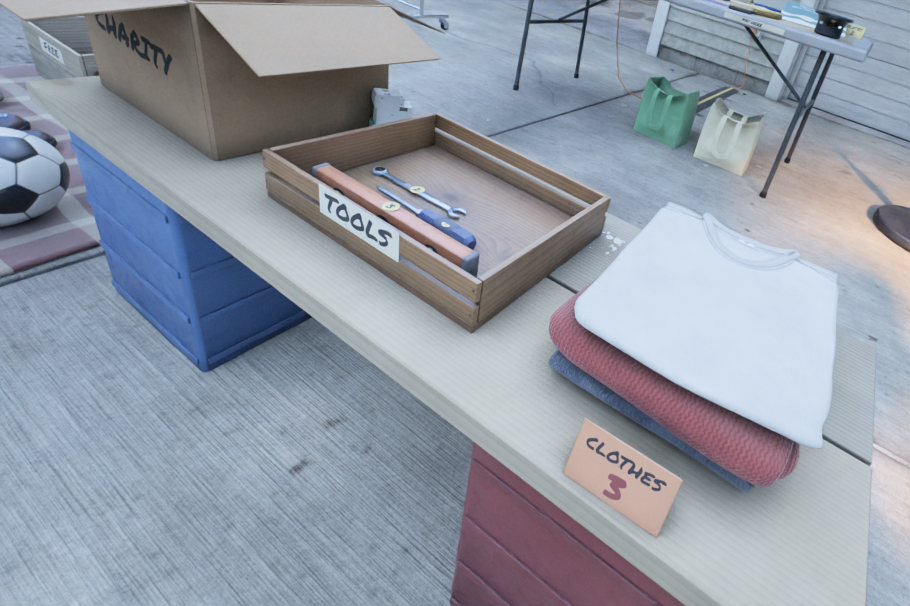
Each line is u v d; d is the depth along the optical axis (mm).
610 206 1774
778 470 420
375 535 721
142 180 687
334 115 870
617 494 426
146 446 751
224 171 716
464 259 580
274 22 688
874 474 1030
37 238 1030
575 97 2816
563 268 708
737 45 4102
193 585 627
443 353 527
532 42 3782
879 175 2924
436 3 4203
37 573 603
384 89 913
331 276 586
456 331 558
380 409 892
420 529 742
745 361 488
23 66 1627
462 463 843
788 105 4031
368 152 798
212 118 703
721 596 388
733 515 448
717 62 4214
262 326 934
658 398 458
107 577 615
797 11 2326
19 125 1303
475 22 3916
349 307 551
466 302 547
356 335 530
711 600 387
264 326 938
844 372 658
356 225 601
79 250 1033
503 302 596
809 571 421
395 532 731
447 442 869
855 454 545
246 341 914
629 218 1731
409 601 665
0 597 578
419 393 504
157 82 740
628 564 449
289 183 700
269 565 663
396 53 795
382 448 833
